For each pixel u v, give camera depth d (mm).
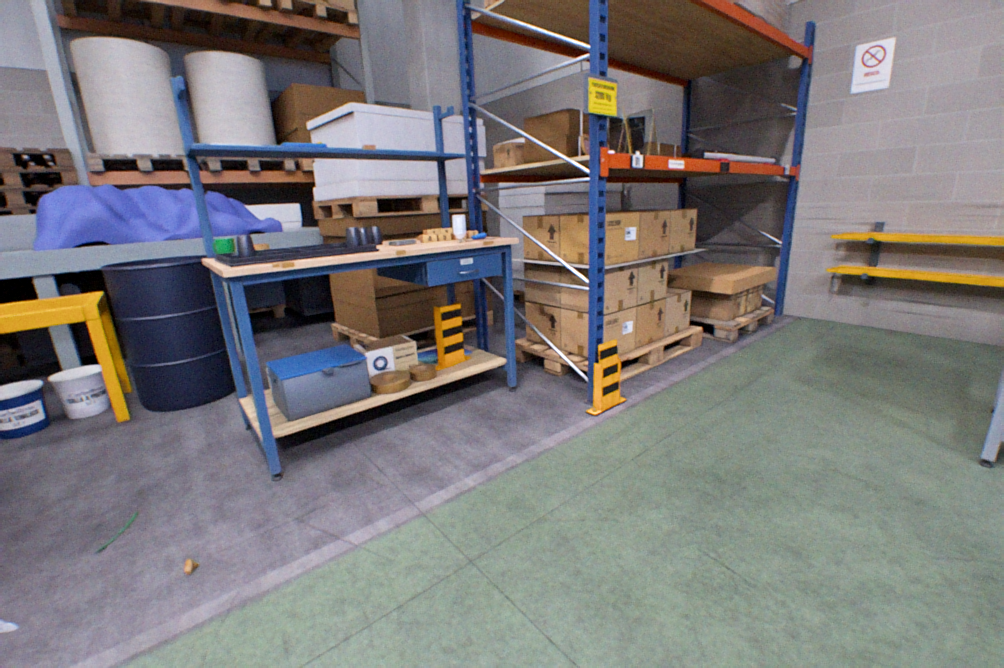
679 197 4486
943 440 1885
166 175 4026
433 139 3343
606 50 1967
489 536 1474
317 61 5529
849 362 2826
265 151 1939
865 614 1119
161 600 1259
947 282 3135
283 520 1590
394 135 3116
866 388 2437
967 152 2915
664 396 2469
